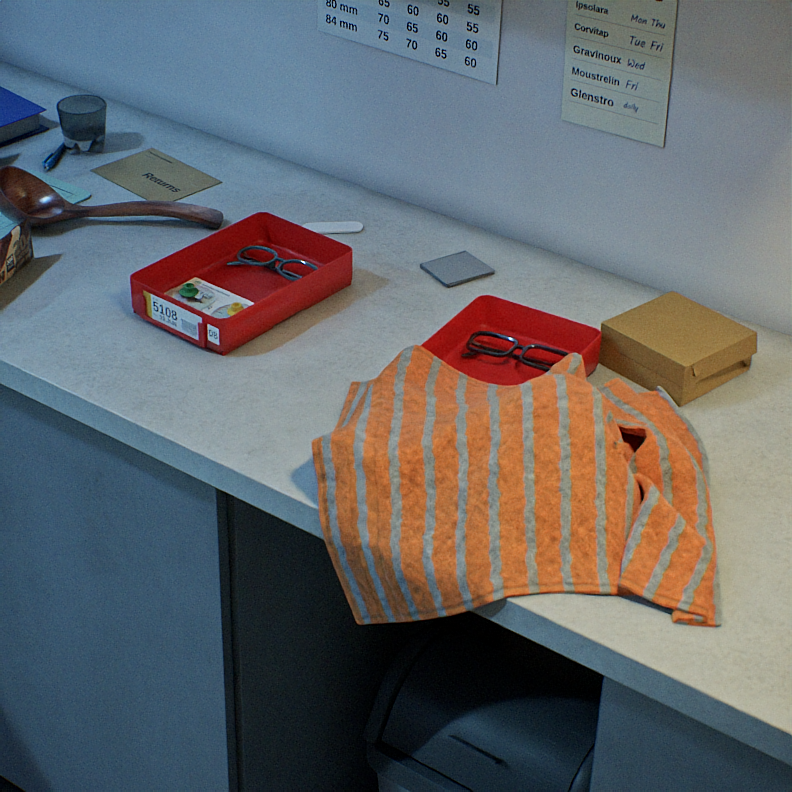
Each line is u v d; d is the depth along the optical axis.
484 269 2.193
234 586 1.972
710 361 1.939
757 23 1.926
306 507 1.766
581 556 1.665
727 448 1.869
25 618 2.257
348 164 2.403
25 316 2.073
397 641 2.364
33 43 2.701
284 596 2.063
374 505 1.721
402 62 2.263
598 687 2.572
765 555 1.709
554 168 2.188
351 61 2.316
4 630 2.306
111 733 2.252
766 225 2.034
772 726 1.504
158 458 1.886
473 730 2.107
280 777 2.216
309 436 1.868
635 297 2.153
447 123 2.262
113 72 2.617
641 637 1.597
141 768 2.245
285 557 2.034
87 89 2.671
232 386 1.951
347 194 2.382
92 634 2.172
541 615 1.623
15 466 2.109
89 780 2.345
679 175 2.078
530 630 1.641
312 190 2.390
